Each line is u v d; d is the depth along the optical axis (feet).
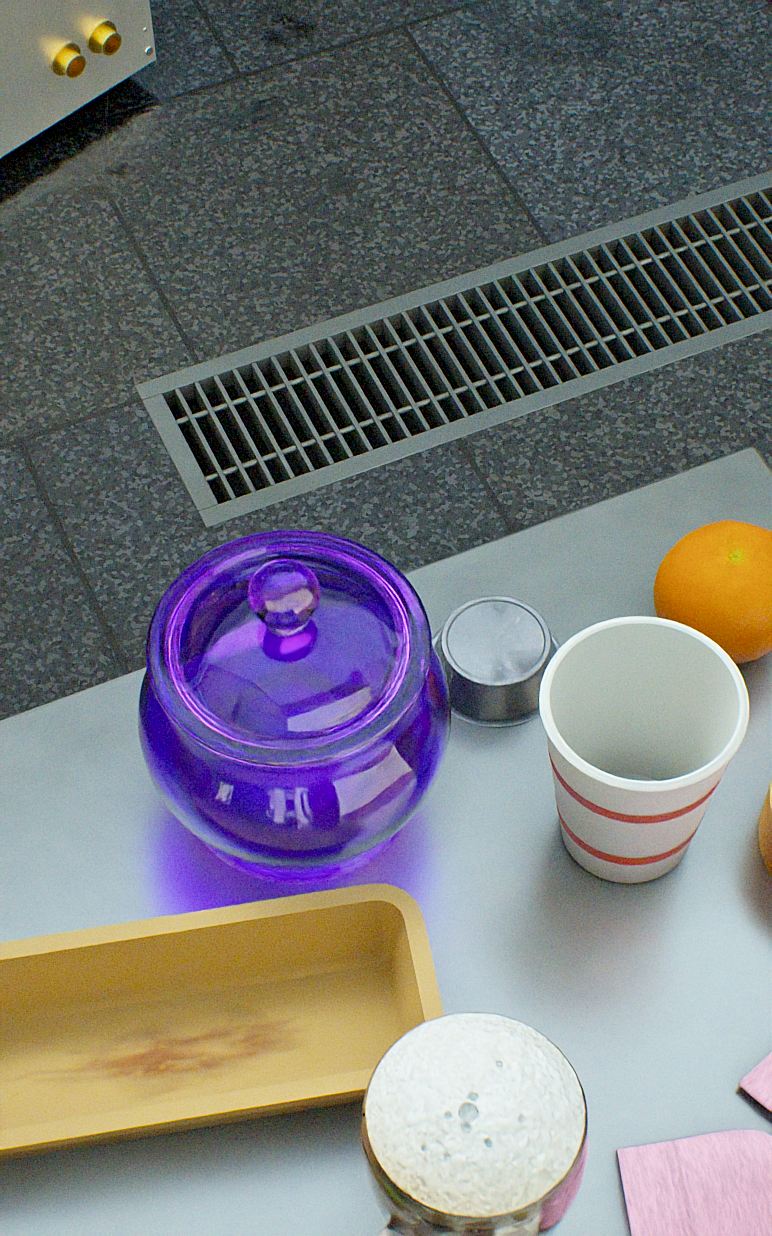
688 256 8.230
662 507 3.533
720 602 3.243
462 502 7.578
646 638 3.042
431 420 8.448
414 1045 2.489
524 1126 2.415
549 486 7.610
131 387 7.871
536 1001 3.078
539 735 3.309
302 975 3.091
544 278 8.226
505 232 8.248
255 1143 2.973
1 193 8.390
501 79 8.686
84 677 7.217
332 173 8.423
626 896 3.164
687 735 3.138
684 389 7.833
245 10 8.919
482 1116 2.408
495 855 3.202
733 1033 3.049
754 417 7.761
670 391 7.829
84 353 7.959
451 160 8.452
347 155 8.474
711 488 3.552
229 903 3.166
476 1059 2.453
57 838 3.226
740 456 3.586
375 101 8.629
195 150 8.499
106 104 8.640
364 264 8.171
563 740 2.920
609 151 8.467
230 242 8.239
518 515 7.546
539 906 3.157
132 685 3.366
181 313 8.055
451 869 3.190
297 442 7.726
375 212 8.312
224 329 8.011
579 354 7.973
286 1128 2.984
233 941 3.031
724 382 7.848
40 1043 3.042
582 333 8.077
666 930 3.134
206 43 8.818
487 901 3.162
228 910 3.013
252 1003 3.070
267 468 8.335
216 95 8.659
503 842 3.213
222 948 3.038
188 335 7.998
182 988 3.077
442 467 7.660
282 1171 2.951
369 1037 3.040
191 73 8.727
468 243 8.221
